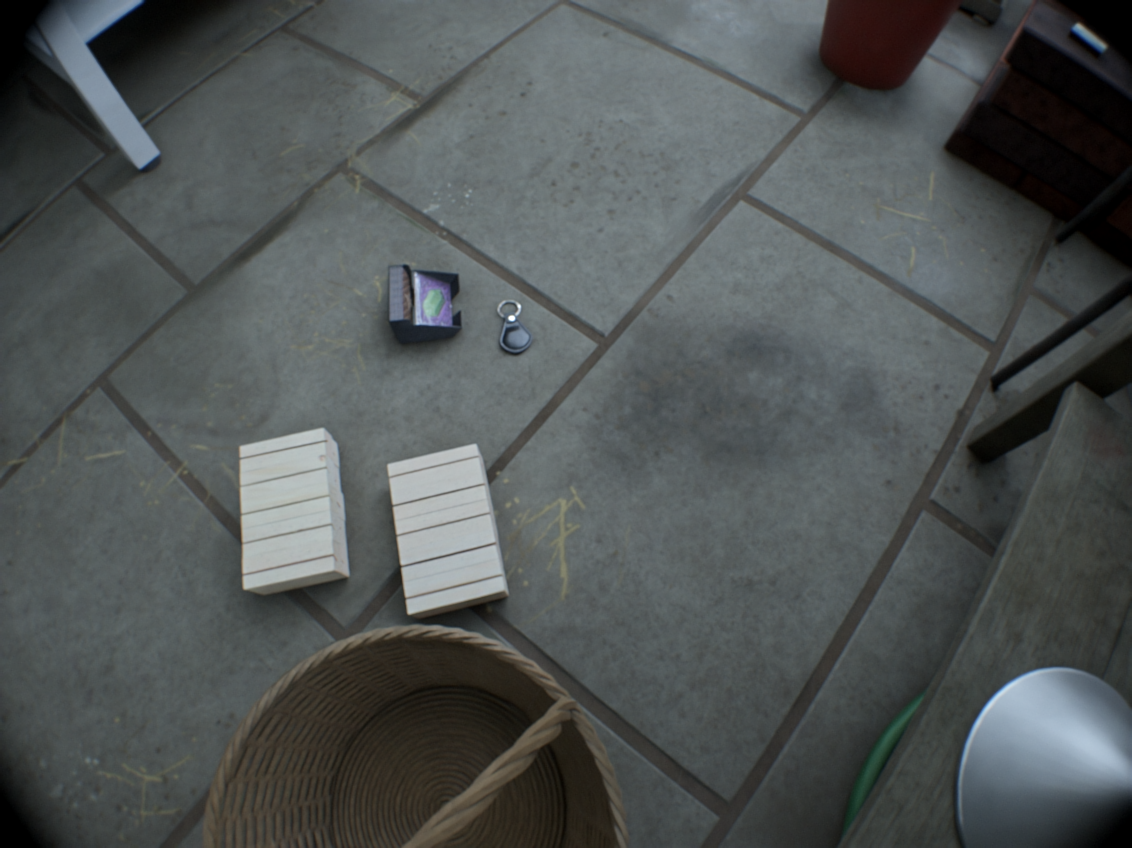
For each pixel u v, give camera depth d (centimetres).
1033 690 39.6
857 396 73.0
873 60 89.5
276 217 85.4
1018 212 84.9
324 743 54.5
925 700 42.1
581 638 62.4
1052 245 82.7
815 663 61.1
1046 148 77.6
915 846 37.4
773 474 69.2
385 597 64.4
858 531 66.5
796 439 70.8
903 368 74.5
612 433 71.3
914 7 78.5
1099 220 80.0
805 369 74.4
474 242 82.5
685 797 56.4
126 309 79.3
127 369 75.5
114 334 77.7
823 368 74.5
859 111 93.0
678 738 58.6
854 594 63.8
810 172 87.5
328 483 63.9
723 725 58.9
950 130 91.7
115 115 79.4
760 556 65.5
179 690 60.2
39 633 62.1
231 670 61.1
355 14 104.8
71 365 76.0
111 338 77.5
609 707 59.8
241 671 61.0
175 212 86.2
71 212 87.4
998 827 35.3
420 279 76.0
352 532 66.9
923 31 82.7
